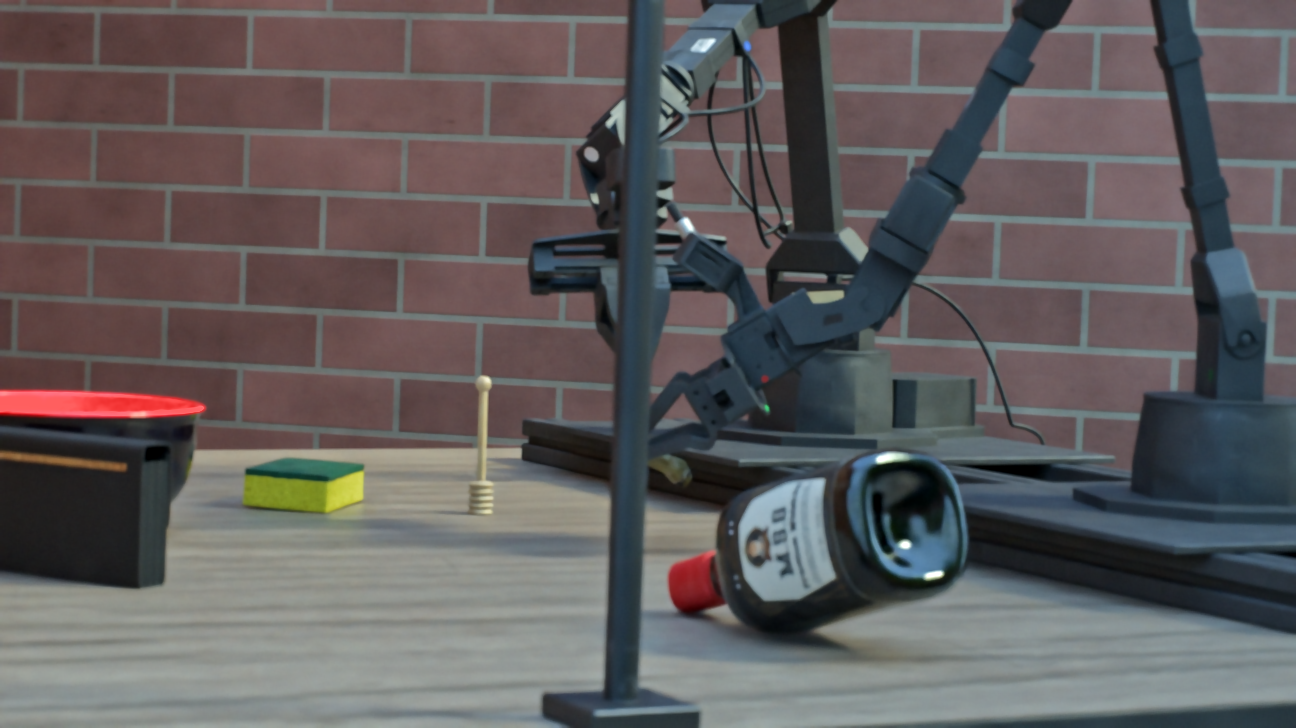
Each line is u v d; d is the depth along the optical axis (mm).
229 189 3802
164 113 3824
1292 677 1696
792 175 2658
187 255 3823
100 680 1538
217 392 3819
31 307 3889
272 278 3790
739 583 1752
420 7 3718
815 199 2654
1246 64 3432
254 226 3794
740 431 2628
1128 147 3475
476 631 1756
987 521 2175
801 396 2633
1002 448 2660
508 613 1836
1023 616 1909
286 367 3790
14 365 3900
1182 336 3466
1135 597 2020
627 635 1459
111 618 1754
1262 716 1606
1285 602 1890
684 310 3637
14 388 3901
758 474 2473
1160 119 3463
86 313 3867
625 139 1449
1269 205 3432
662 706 1452
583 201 3668
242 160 3795
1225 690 1641
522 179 3689
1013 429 3527
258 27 3781
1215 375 2146
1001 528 2159
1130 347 3484
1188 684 1657
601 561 2112
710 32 2462
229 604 1830
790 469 2441
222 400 3817
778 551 1719
